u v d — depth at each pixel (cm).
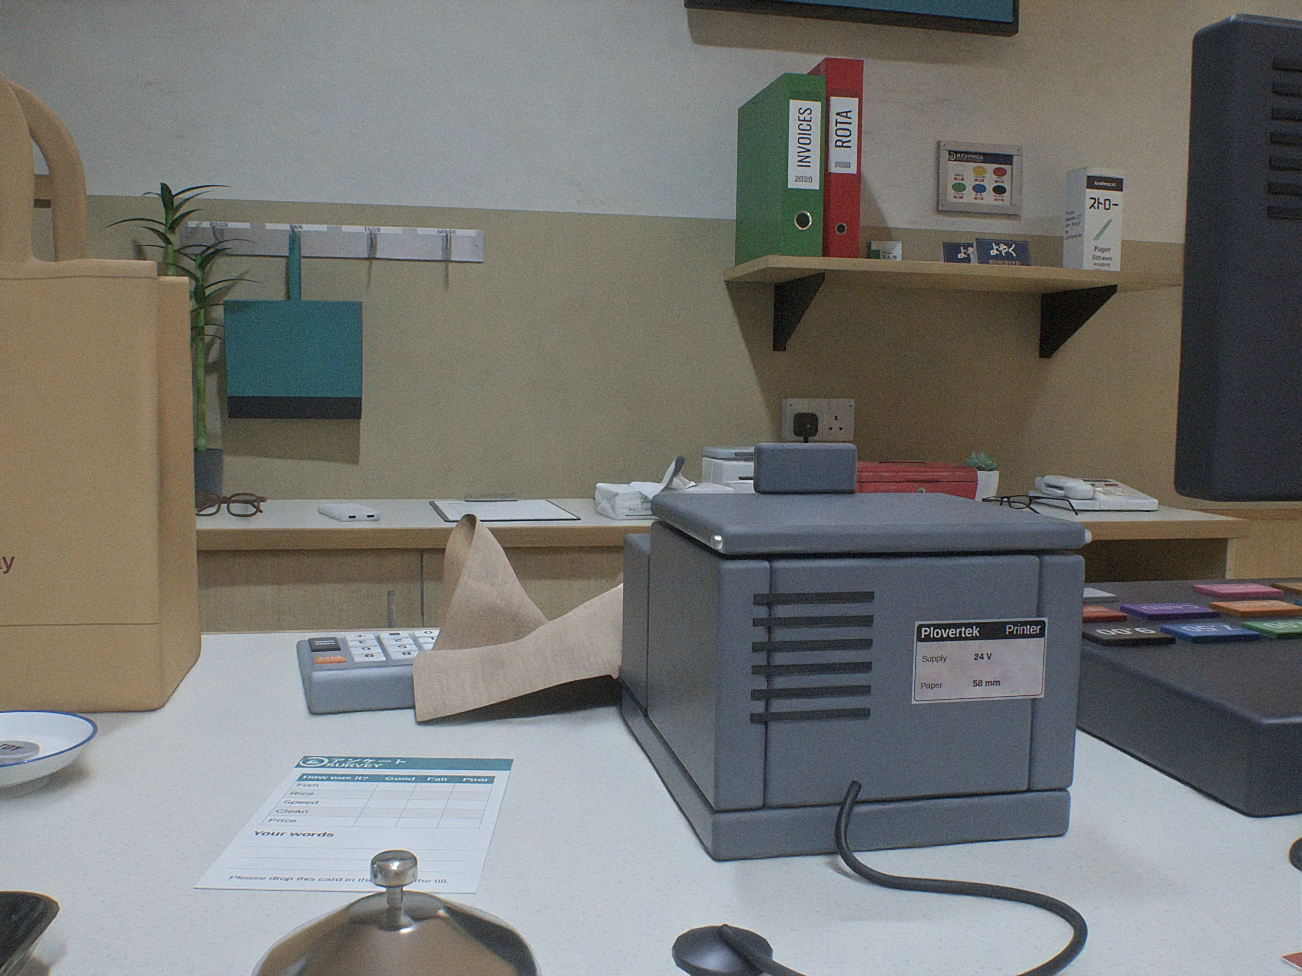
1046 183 247.9
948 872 43.3
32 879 40.9
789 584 43.3
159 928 37.6
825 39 235.5
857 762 44.5
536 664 62.4
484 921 30.2
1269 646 61.8
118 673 61.6
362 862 43.1
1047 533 45.3
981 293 247.1
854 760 44.5
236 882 41.0
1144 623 67.8
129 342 61.1
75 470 61.0
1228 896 41.1
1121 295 253.7
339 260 220.8
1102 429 255.6
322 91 217.4
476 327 227.0
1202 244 53.0
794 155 205.5
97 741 56.9
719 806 43.6
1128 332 254.8
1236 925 38.8
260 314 212.2
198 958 35.7
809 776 44.2
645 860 44.1
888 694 44.5
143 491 61.4
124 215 212.4
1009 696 45.5
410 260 223.4
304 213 218.7
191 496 72.0
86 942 36.4
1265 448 52.6
